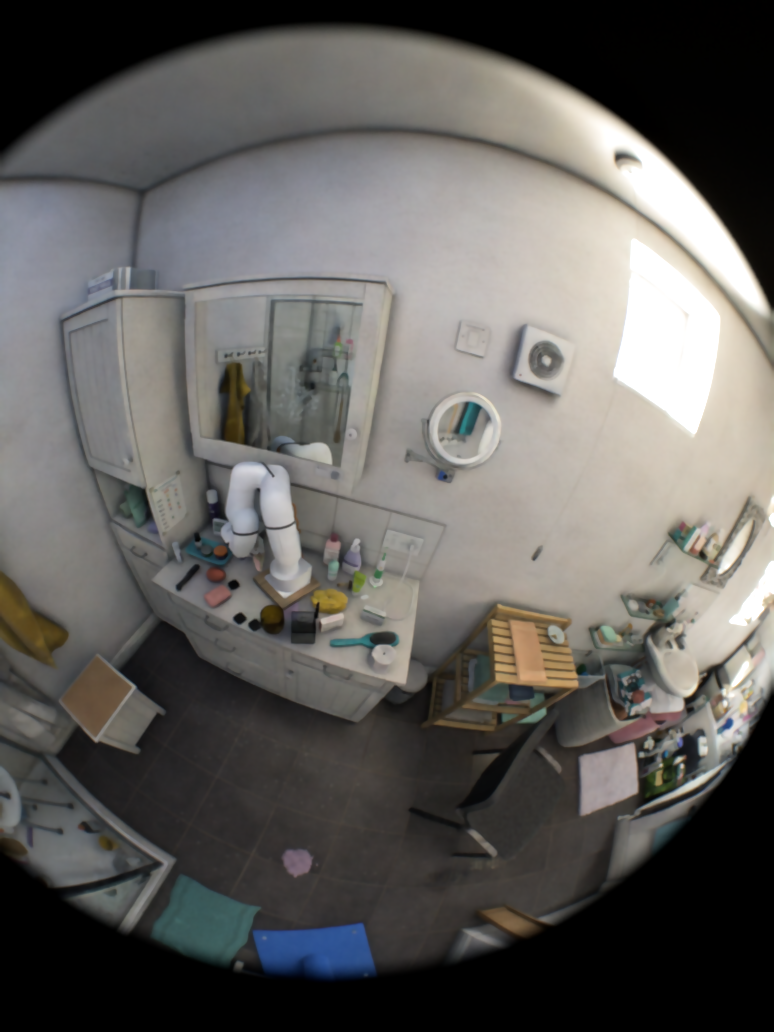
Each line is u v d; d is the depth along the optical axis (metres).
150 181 0.449
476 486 0.828
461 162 0.314
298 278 0.532
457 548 0.969
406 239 0.517
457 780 0.906
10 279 0.279
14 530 0.601
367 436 0.812
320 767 1.002
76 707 0.660
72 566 0.903
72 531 0.889
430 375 0.707
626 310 0.362
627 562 0.717
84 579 0.977
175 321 0.708
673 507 0.531
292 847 0.603
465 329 0.600
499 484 0.796
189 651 1.460
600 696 0.833
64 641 0.790
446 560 1.013
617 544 0.709
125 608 1.271
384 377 0.753
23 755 0.382
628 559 0.710
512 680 0.752
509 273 0.476
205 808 0.704
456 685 1.057
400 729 1.201
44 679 0.684
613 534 0.701
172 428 0.879
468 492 0.848
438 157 0.324
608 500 0.661
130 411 0.684
